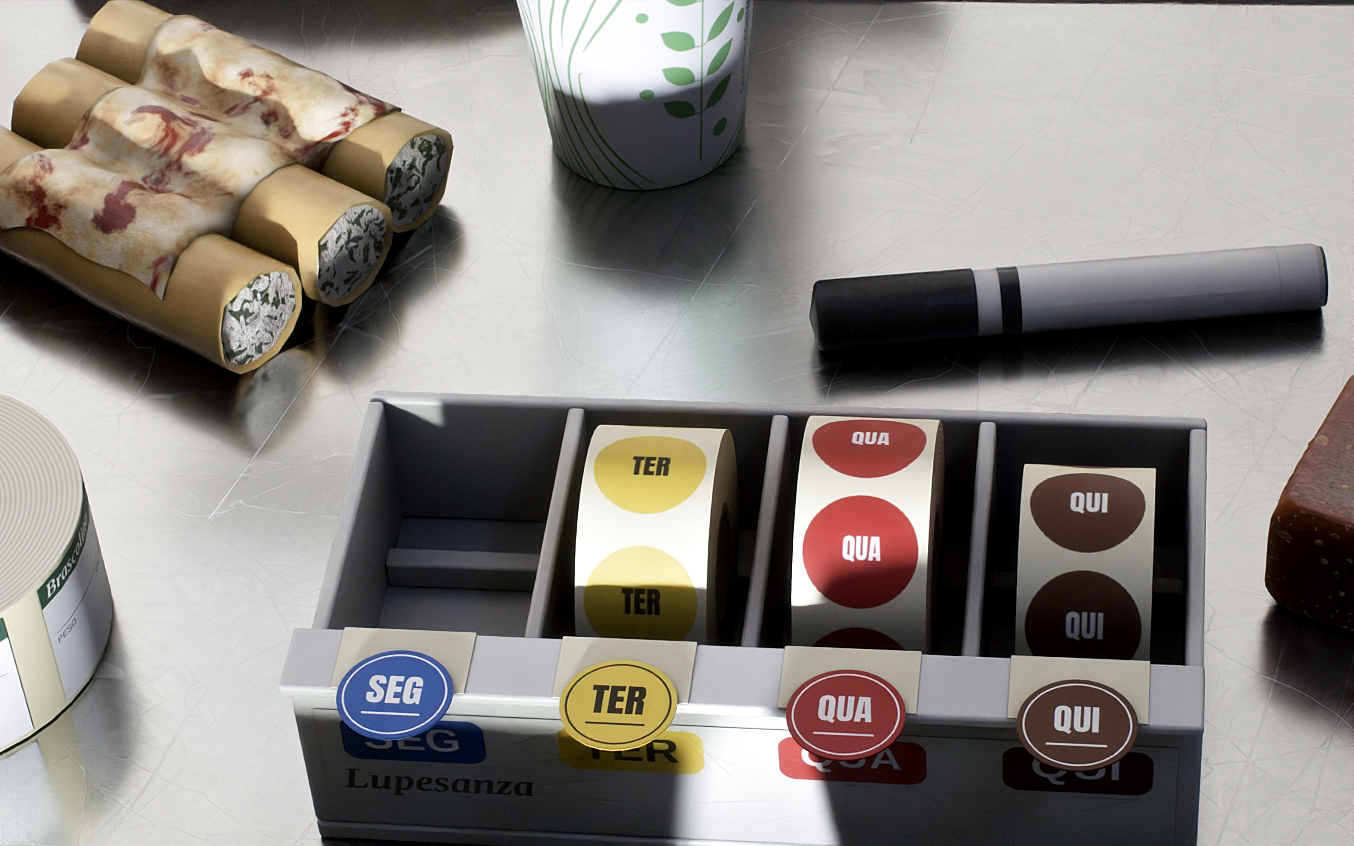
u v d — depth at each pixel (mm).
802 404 911
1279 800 808
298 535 891
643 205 971
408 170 959
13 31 1047
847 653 771
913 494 784
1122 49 1004
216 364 926
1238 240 944
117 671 862
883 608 782
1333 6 1011
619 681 768
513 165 987
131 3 1007
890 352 923
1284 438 890
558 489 830
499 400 853
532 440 860
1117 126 980
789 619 850
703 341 931
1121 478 799
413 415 859
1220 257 914
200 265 923
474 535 878
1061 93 992
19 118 981
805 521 785
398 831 815
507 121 1001
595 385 922
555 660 776
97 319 954
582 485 799
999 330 916
